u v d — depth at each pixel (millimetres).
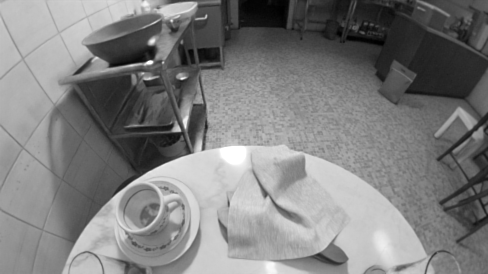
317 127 1465
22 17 282
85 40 523
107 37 638
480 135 815
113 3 753
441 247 714
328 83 1919
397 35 1590
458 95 1815
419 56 1420
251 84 1885
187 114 863
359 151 1290
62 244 433
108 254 251
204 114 1335
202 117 1314
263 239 271
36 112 399
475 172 1030
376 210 301
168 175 366
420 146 1296
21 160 336
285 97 1734
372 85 1935
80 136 615
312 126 1474
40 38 376
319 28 3172
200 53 2446
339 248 252
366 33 2853
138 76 1120
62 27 463
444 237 751
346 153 1282
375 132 1420
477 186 931
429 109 1665
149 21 683
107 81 795
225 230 294
